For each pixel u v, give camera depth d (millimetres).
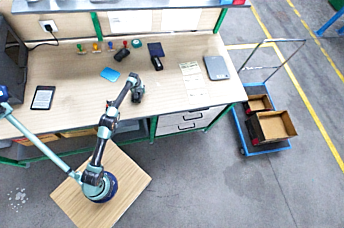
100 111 1099
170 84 1253
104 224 959
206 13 1341
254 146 1957
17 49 1059
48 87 1102
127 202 1018
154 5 957
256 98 2212
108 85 1179
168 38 1426
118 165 1092
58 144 1650
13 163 1498
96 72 1205
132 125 1661
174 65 1325
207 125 1910
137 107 1146
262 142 1857
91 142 1702
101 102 1124
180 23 1368
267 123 1954
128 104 1145
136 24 1283
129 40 1360
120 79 1211
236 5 1067
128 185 1055
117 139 1750
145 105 1160
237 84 1340
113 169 1078
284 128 1961
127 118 1108
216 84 1311
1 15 953
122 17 1205
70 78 1159
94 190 786
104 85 1175
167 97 1207
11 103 1008
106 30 1272
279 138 1802
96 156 747
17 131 980
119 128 1653
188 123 1676
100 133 733
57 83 1132
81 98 1115
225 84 1323
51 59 1195
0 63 892
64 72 1170
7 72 936
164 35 1433
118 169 1083
